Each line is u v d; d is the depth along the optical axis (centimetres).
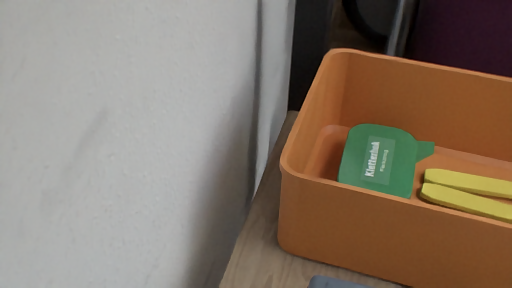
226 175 52.2
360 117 51.8
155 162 35.1
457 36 58.3
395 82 48.9
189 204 43.3
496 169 50.3
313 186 38.4
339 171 45.9
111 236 31.3
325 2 48.3
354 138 48.6
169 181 38.2
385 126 49.7
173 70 34.9
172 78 35.0
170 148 37.1
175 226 41.3
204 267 51.3
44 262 25.4
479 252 38.0
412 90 48.9
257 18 51.6
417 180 49.1
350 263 42.0
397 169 46.2
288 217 41.2
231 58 46.3
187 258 45.7
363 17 96.9
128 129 30.6
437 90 48.3
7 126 21.1
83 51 24.8
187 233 44.4
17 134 21.7
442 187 47.6
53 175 24.6
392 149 47.7
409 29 61.7
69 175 25.8
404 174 45.9
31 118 22.3
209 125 44.2
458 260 38.9
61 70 23.6
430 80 47.9
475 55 59.0
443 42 59.1
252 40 51.5
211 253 52.7
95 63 26.0
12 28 20.3
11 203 22.2
